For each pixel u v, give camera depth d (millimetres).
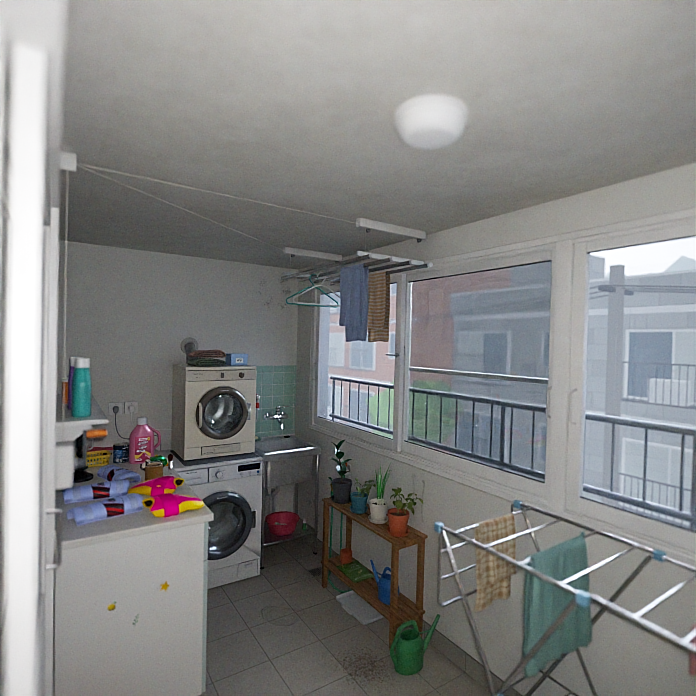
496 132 1299
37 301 629
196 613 1919
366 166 1575
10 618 620
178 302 3326
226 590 2933
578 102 1127
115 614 1743
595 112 1172
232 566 3002
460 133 1197
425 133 1173
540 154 1439
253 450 3156
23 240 618
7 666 619
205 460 2967
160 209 2159
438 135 1182
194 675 1920
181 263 3331
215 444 3002
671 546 1515
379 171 1618
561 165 1521
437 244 2463
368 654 2359
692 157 1427
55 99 763
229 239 2773
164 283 3268
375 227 2261
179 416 3013
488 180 1678
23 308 620
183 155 1516
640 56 941
